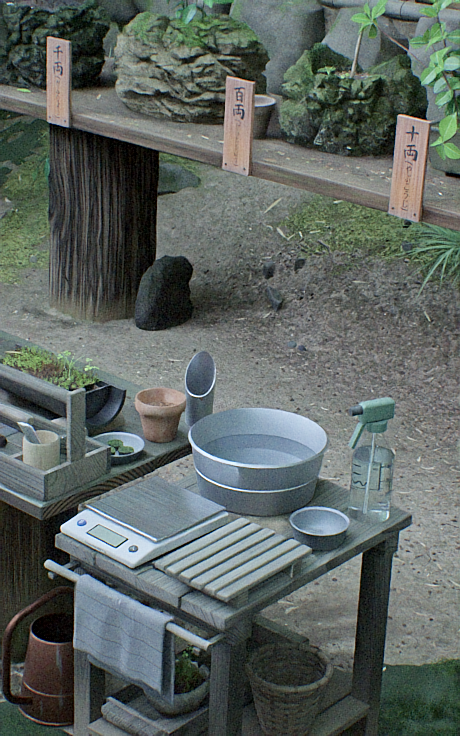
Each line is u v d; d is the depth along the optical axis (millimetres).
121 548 2487
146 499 2611
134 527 2519
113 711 2639
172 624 2384
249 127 3875
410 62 4020
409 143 3568
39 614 3000
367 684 2754
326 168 3872
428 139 3537
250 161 3911
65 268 4713
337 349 4588
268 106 4059
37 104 4394
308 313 4729
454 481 3835
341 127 3959
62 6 4479
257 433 2811
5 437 2739
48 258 5302
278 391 4311
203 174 5458
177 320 4758
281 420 2797
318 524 2610
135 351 4549
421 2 5321
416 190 3589
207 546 2483
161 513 2567
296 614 3232
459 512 3685
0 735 2810
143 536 2511
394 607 3274
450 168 3818
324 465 3893
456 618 3244
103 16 4573
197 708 2702
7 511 2897
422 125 3531
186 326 4753
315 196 5186
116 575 2482
